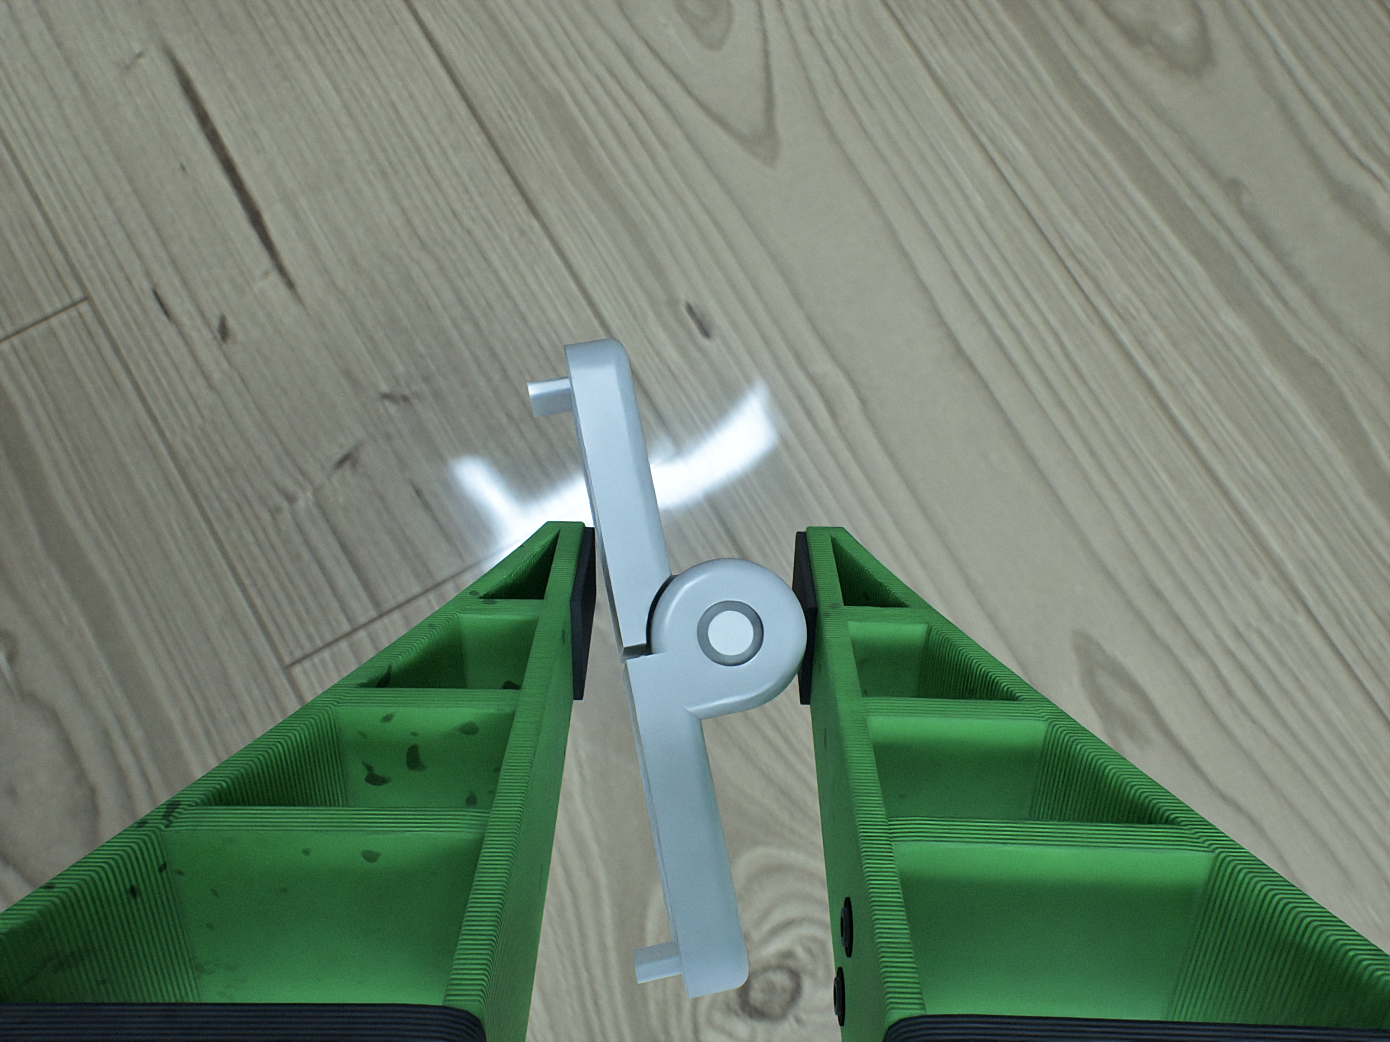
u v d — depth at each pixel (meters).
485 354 0.235
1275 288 0.235
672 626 0.110
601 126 0.244
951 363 0.234
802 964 0.212
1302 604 0.224
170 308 0.238
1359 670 0.221
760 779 0.219
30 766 0.221
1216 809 0.217
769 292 0.237
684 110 0.245
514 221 0.241
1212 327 0.234
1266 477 0.228
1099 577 0.225
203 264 0.239
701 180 0.242
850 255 0.238
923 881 0.089
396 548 0.228
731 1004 0.211
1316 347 0.233
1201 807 0.217
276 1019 0.073
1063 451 0.230
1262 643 0.222
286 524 0.229
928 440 0.231
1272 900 0.084
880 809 0.090
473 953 0.077
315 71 0.247
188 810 0.089
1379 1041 0.073
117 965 0.087
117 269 0.239
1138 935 0.092
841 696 0.103
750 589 0.111
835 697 0.103
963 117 0.243
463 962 0.076
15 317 0.238
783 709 0.221
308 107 0.246
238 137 0.245
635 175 0.242
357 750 0.103
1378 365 0.232
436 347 0.236
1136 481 0.228
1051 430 0.231
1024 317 0.235
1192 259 0.237
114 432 0.233
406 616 0.225
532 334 0.236
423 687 0.112
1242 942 0.087
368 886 0.090
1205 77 0.244
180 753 0.221
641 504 0.112
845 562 0.127
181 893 0.090
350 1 0.250
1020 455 0.230
